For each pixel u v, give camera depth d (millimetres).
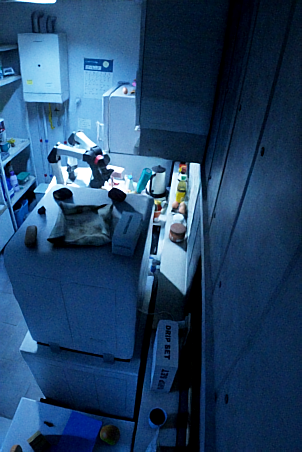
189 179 2089
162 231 1965
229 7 876
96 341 1127
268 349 299
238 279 472
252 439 285
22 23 2465
